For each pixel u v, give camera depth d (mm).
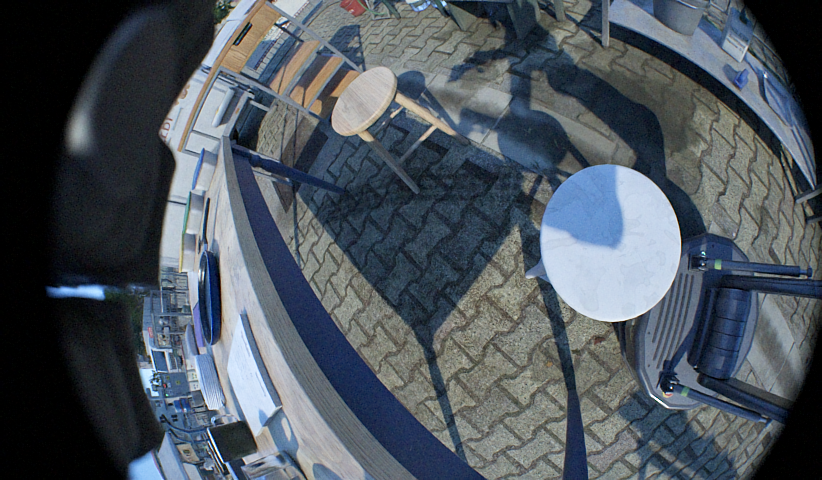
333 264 1303
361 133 737
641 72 630
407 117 1189
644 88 631
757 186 329
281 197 1726
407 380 1012
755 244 346
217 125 1687
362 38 1601
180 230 1922
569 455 351
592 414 636
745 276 219
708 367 263
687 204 557
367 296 1161
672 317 397
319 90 1291
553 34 838
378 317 1117
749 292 207
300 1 2338
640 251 326
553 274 397
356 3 1607
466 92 1039
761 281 165
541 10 869
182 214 1868
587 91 765
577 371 701
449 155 1039
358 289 1194
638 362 429
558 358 743
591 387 665
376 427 249
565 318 754
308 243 1445
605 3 455
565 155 804
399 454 225
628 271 334
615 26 667
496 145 943
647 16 424
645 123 644
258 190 612
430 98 1136
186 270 618
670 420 455
